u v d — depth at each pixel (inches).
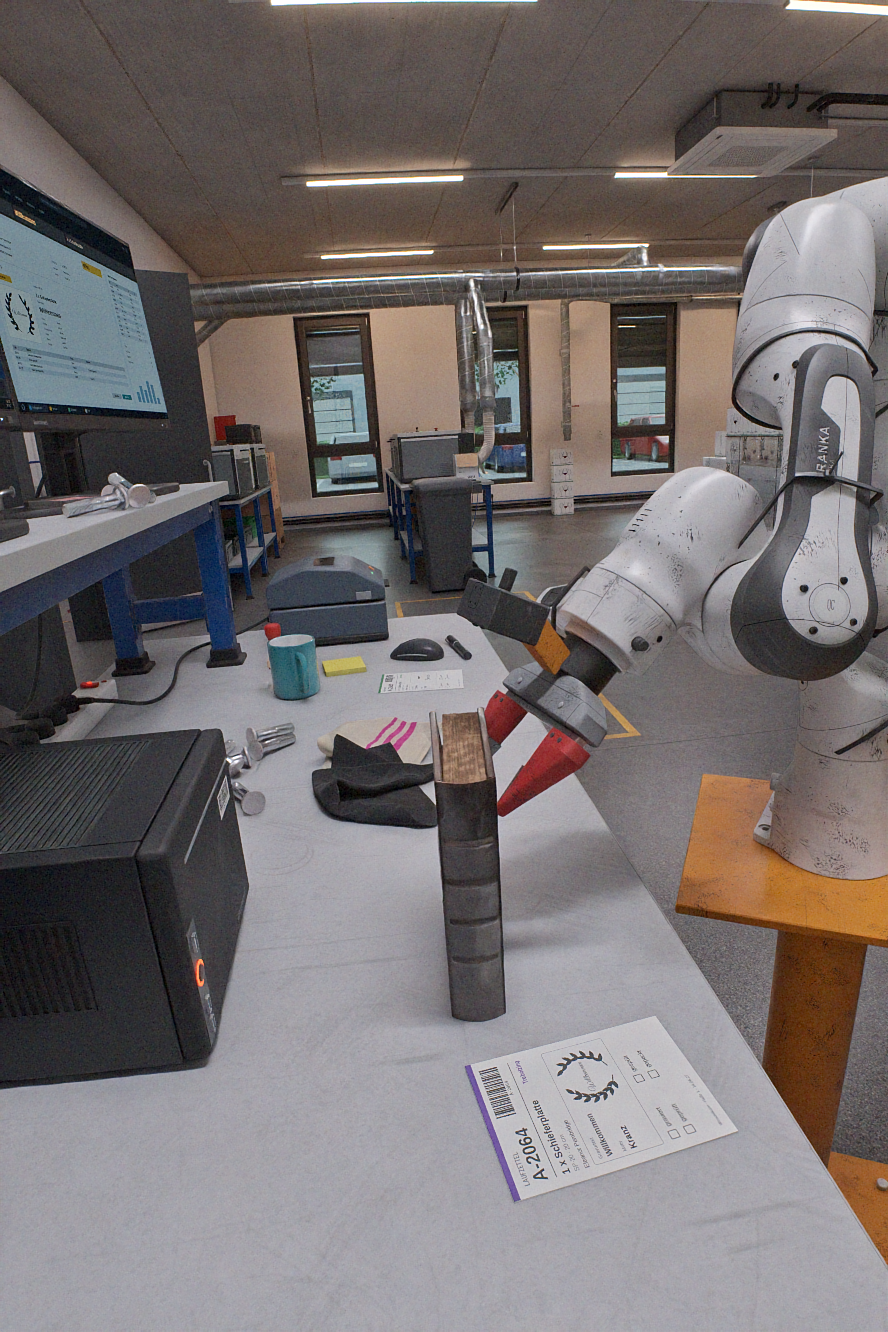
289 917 27.11
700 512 22.95
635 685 146.45
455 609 218.74
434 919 26.51
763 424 25.97
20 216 34.97
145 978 19.40
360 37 160.84
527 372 423.51
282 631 61.82
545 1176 16.80
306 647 49.39
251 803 34.69
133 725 47.35
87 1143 18.27
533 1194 16.40
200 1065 20.63
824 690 31.19
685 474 23.80
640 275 284.09
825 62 181.03
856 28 163.64
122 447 201.00
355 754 38.57
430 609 220.77
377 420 422.28
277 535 358.01
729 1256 14.76
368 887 28.67
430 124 212.20
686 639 25.81
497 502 437.59
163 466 210.02
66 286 39.15
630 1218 15.73
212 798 23.91
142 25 147.93
